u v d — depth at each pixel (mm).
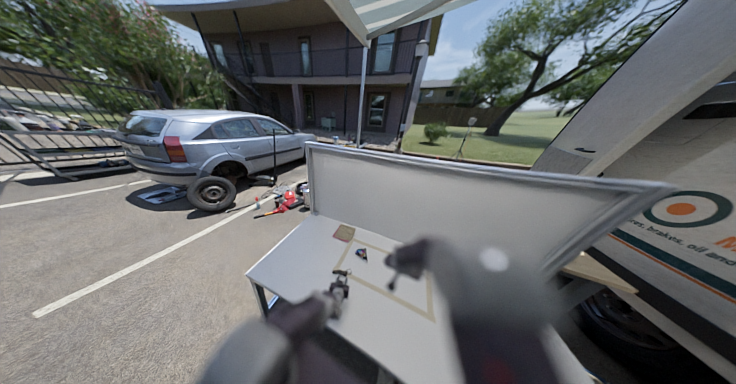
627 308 1418
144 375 1251
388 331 834
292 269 1101
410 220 1234
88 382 1267
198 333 1392
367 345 786
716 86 1397
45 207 2834
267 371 273
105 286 1756
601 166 1403
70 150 3627
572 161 1592
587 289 1115
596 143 1487
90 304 1637
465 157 6202
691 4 1511
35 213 2716
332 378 368
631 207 771
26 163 3831
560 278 1747
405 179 1117
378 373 1211
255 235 2300
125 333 1440
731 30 1221
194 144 2550
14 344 1481
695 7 1473
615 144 1358
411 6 1135
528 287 180
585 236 849
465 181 969
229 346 291
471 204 1009
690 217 1200
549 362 174
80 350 1397
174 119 2525
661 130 1474
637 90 1442
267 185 3687
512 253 205
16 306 1690
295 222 2574
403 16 1231
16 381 1328
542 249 967
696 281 1146
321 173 1419
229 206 2907
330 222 1550
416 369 739
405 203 1193
